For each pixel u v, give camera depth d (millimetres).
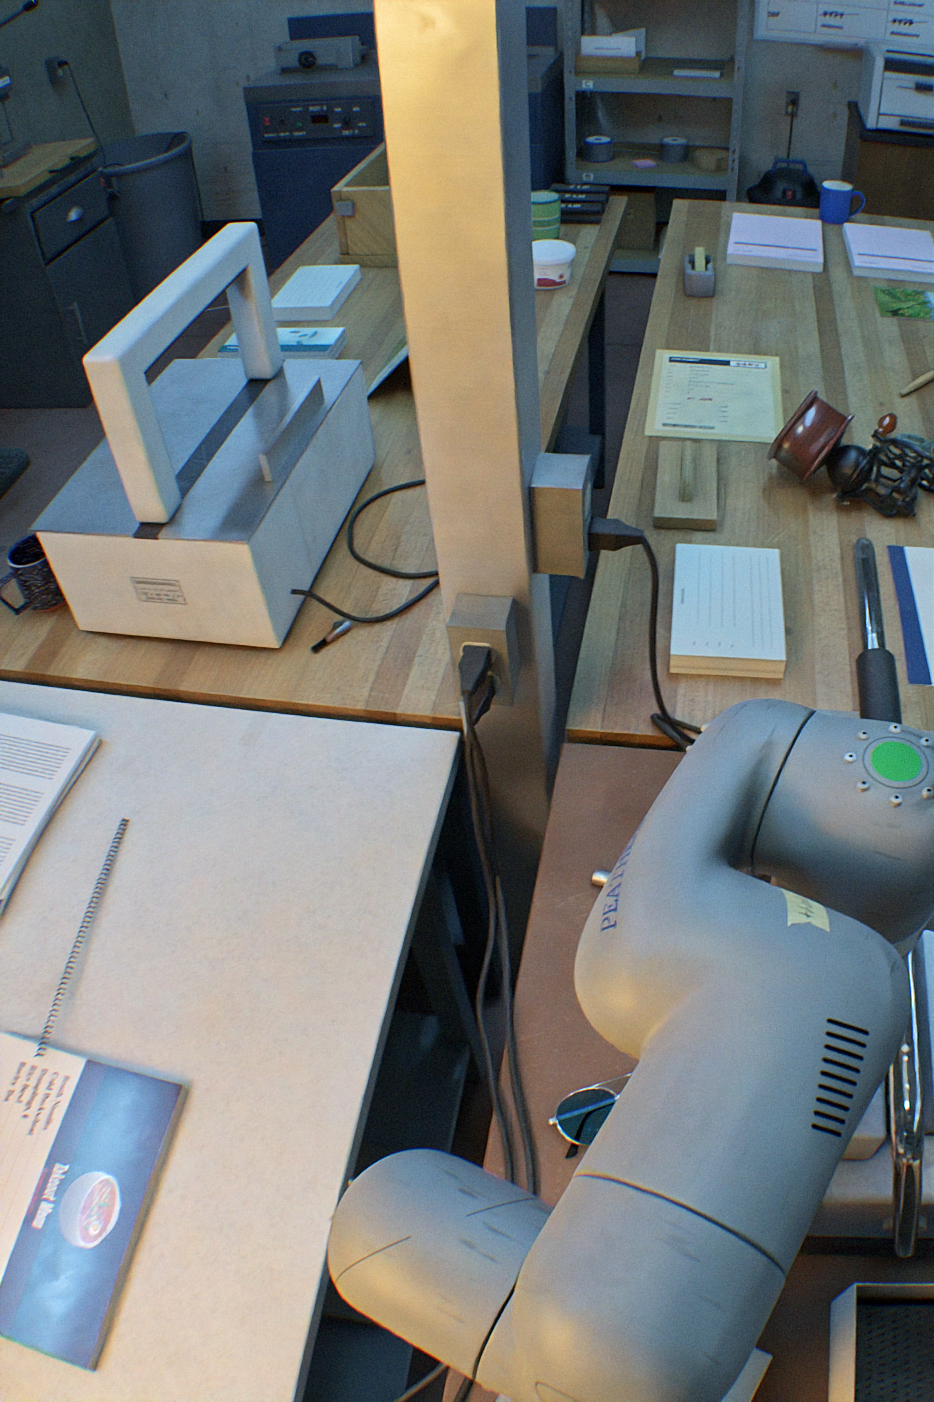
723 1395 253
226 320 3929
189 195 3885
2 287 3063
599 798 1095
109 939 934
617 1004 340
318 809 1071
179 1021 876
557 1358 245
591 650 1263
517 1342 264
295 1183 771
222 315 3966
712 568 1335
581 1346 242
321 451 1312
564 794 1098
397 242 713
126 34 3893
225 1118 809
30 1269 669
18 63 3278
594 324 2654
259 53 3975
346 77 3540
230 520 1140
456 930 1731
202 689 1196
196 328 3882
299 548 1270
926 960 732
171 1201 746
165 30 3887
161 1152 769
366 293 2035
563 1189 783
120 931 942
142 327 1021
